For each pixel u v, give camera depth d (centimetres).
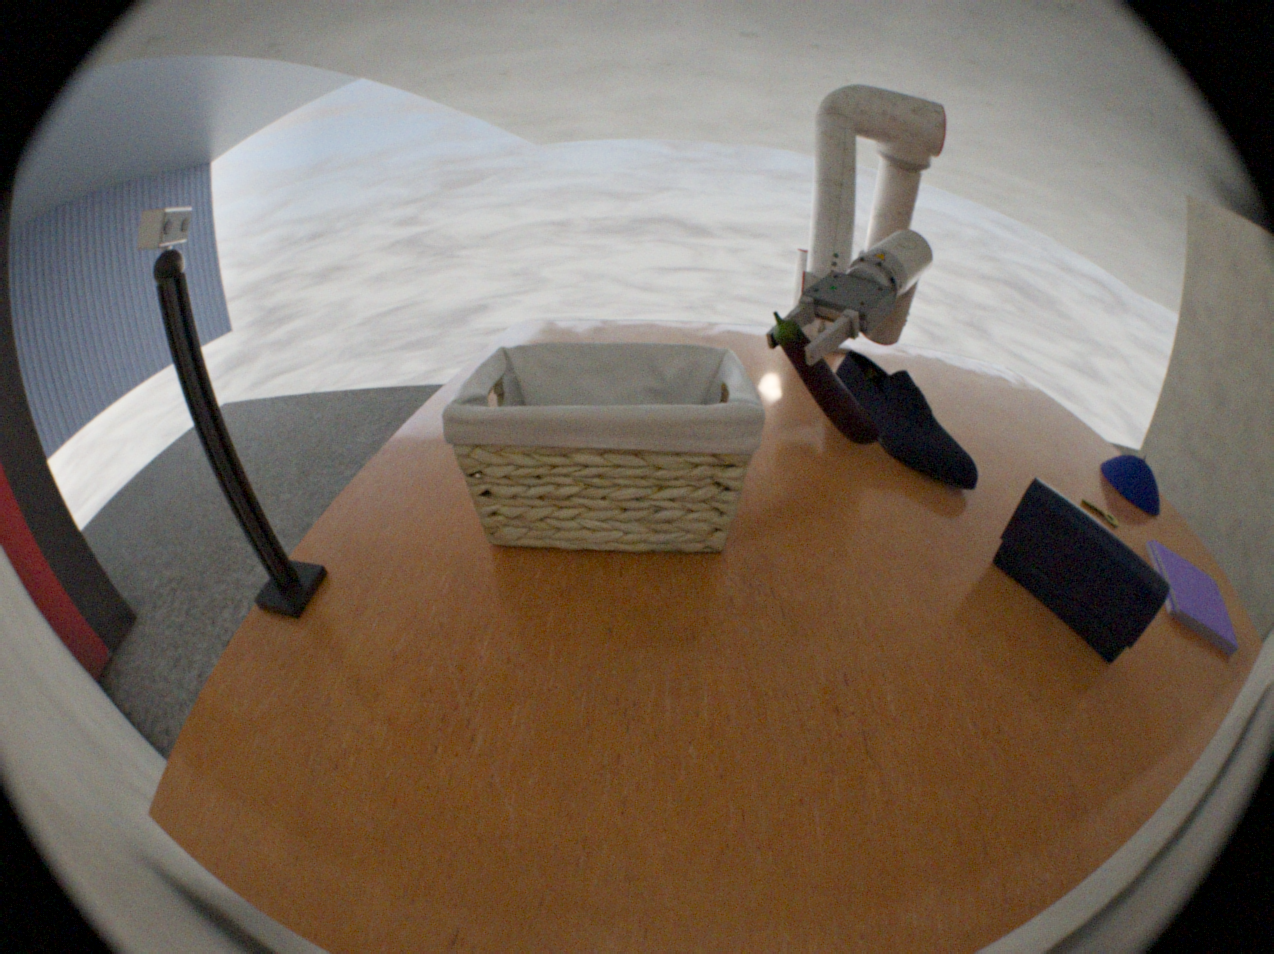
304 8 72.1
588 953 12.8
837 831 17.8
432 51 192.0
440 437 56.1
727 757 22.8
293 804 16.9
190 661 103.1
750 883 16.0
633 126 542.6
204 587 135.9
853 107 47.4
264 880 11.6
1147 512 39.1
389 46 161.6
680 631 31.0
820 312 48.6
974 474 42.8
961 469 43.2
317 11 81.5
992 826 14.9
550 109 422.6
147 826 12.4
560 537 36.4
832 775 20.9
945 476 44.9
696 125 519.0
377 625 30.3
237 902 13.2
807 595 33.5
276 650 26.7
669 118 485.1
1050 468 51.0
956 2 66.1
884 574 34.9
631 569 36.4
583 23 186.1
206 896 9.9
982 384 83.3
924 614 30.7
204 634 115.4
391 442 55.3
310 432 262.6
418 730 23.4
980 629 28.5
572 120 491.4
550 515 35.2
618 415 28.9
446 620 31.3
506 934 13.4
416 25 143.7
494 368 37.8
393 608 31.9
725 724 24.7
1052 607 28.1
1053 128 140.4
